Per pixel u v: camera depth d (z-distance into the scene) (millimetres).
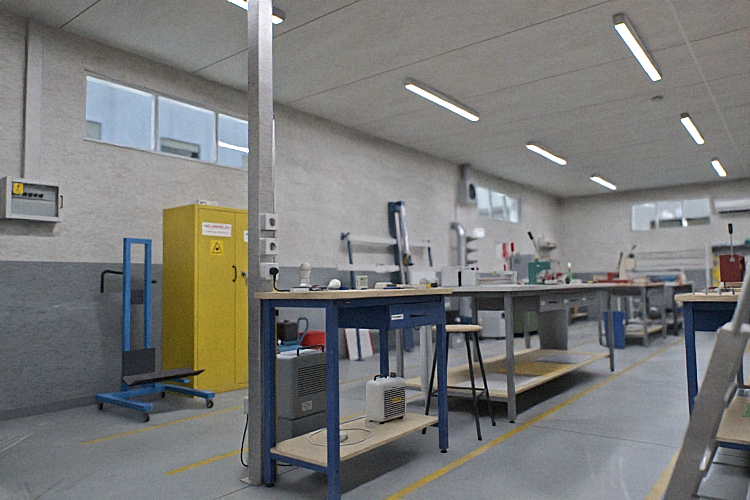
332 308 2297
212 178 5385
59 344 4188
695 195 11725
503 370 4574
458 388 3579
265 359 2539
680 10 4196
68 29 4333
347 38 4575
